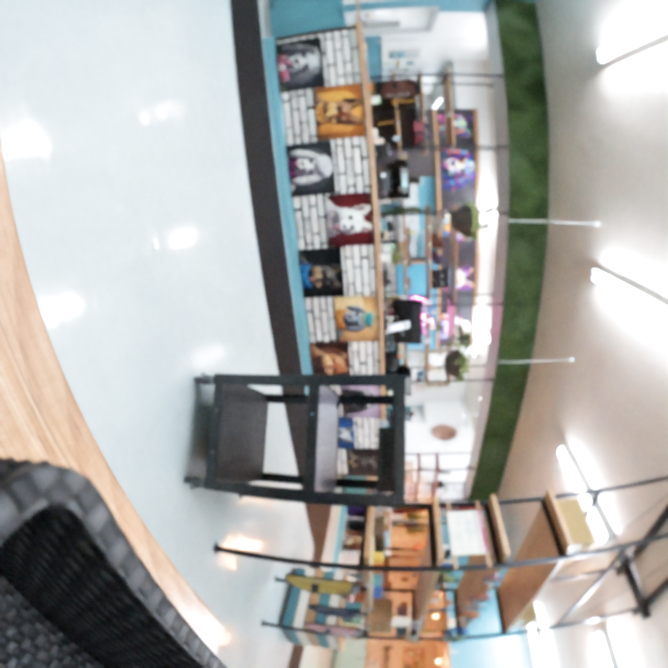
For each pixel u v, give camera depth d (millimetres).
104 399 1074
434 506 1792
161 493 1338
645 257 2208
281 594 2770
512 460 5617
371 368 3803
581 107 2735
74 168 902
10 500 54
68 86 799
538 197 4012
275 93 2758
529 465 4814
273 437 2871
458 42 4600
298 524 3511
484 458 5937
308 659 3555
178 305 1574
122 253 1181
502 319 4793
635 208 2250
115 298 1150
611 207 2619
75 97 841
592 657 2010
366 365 3804
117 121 1066
